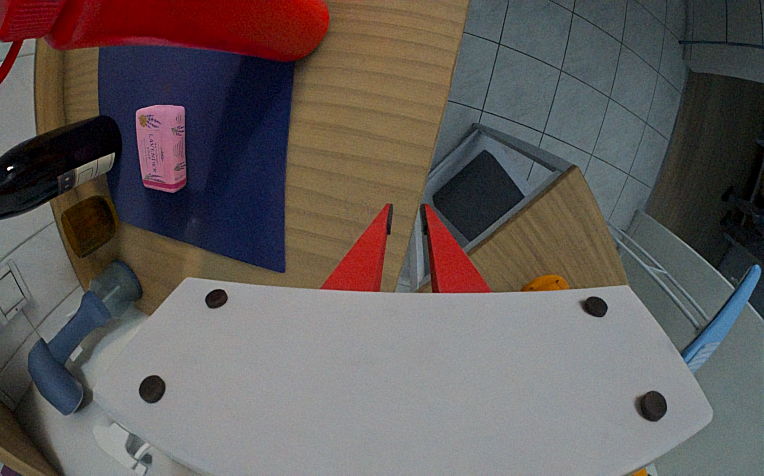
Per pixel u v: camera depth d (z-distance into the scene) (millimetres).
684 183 928
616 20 638
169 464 206
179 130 206
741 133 611
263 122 215
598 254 419
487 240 434
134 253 322
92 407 204
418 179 235
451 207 927
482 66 881
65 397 148
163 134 192
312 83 200
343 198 250
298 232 273
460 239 1099
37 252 201
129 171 247
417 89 197
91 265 336
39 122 155
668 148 865
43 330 204
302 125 218
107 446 141
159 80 192
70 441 133
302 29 137
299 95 205
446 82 191
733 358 327
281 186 245
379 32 175
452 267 105
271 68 191
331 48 184
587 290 55
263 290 61
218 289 58
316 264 291
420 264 592
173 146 205
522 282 464
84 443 149
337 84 199
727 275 1018
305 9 123
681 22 485
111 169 247
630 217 1097
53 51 125
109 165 216
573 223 396
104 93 192
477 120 993
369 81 197
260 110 210
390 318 53
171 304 55
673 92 713
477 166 856
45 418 124
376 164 231
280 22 111
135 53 172
